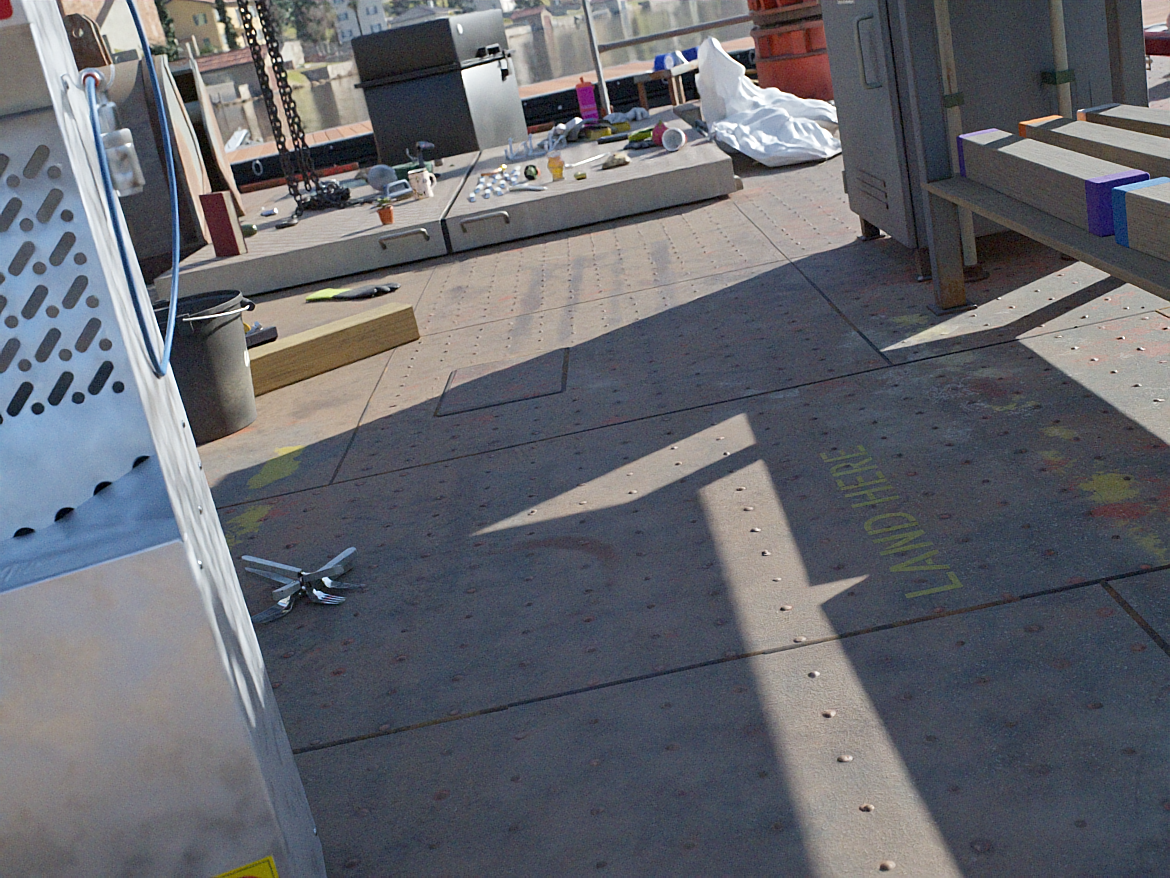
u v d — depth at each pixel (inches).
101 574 30.67
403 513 79.75
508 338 119.20
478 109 266.61
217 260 176.00
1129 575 54.31
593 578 64.95
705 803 45.13
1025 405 75.96
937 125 93.89
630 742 49.84
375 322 123.35
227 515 86.37
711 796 45.45
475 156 249.43
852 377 87.65
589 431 87.94
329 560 74.66
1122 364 79.39
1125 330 85.52
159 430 32.70
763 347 99.14
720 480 74.30
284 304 162.08
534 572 67.13
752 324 106.50
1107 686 47.00
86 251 38.15
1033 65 103.94
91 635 30.92
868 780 44.51
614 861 43.08
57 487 37.91
